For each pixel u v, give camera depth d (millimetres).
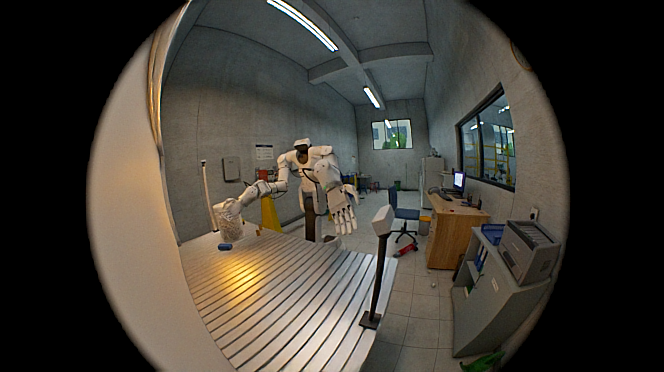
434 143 4202
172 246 471
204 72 1168
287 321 356
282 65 2533
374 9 964
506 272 277
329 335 315
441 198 1745
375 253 1935
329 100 4525
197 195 1584
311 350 255
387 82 4017
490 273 412
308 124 3687
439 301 896
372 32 1697
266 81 2304
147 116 150
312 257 740
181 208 1361
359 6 943
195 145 1461
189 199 1473
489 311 265
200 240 892
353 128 6541
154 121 227
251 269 625
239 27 1064
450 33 538
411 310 918
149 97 107
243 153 2222
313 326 341
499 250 420
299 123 3380
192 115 1293
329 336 311
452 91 1556
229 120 1871
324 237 1627
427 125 5067
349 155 6201
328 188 502
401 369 412
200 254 698
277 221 2150
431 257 1346
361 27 1577
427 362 383
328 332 318
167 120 957
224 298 409
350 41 2105
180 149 1261
